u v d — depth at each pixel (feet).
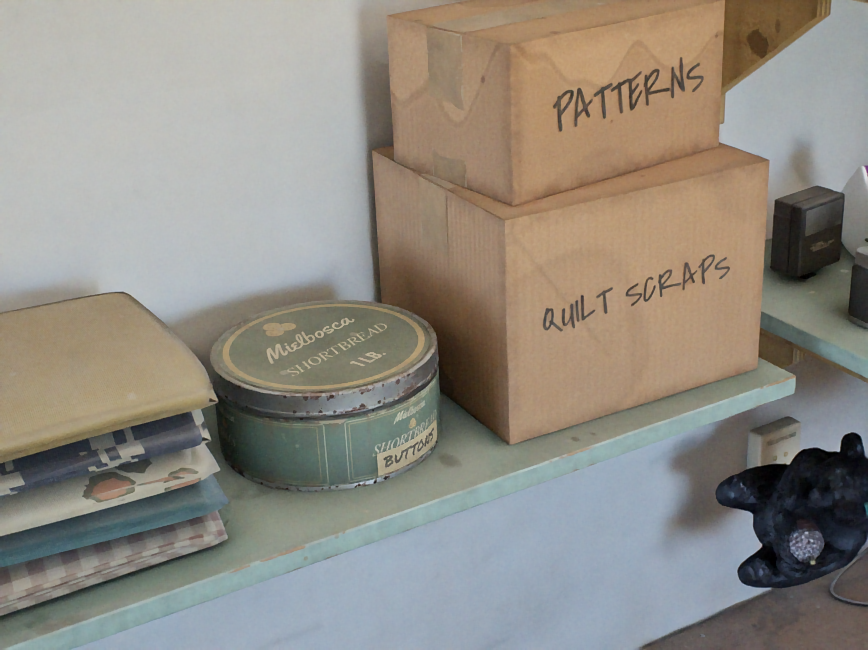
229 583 3.268
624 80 3.690
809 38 4.990
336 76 4.050
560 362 3.746
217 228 4.013
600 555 5.329
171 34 3.747
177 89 3.808
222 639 4.519
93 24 3.628
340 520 3.447
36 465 3.072
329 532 3.398
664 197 3.730
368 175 4.219
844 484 4.708
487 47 3.498
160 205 3.897
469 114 3.635
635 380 3.906
